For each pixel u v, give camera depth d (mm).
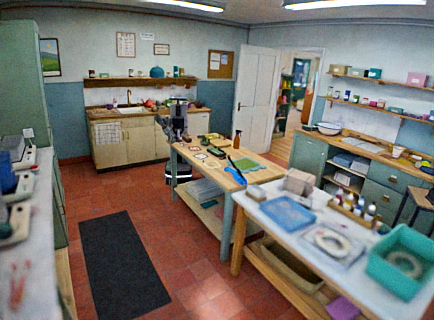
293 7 2646
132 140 3672
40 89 1968
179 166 3496
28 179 1474
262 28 4504
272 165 2295
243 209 1785
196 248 2349
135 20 3595
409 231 1266
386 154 2688
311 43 3701
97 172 3589
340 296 1625
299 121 8019
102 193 3116
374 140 3047
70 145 3710
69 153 3742
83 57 3377
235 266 2006
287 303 1840
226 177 1990
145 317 1641
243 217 1820
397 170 2395
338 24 3269
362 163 2800
